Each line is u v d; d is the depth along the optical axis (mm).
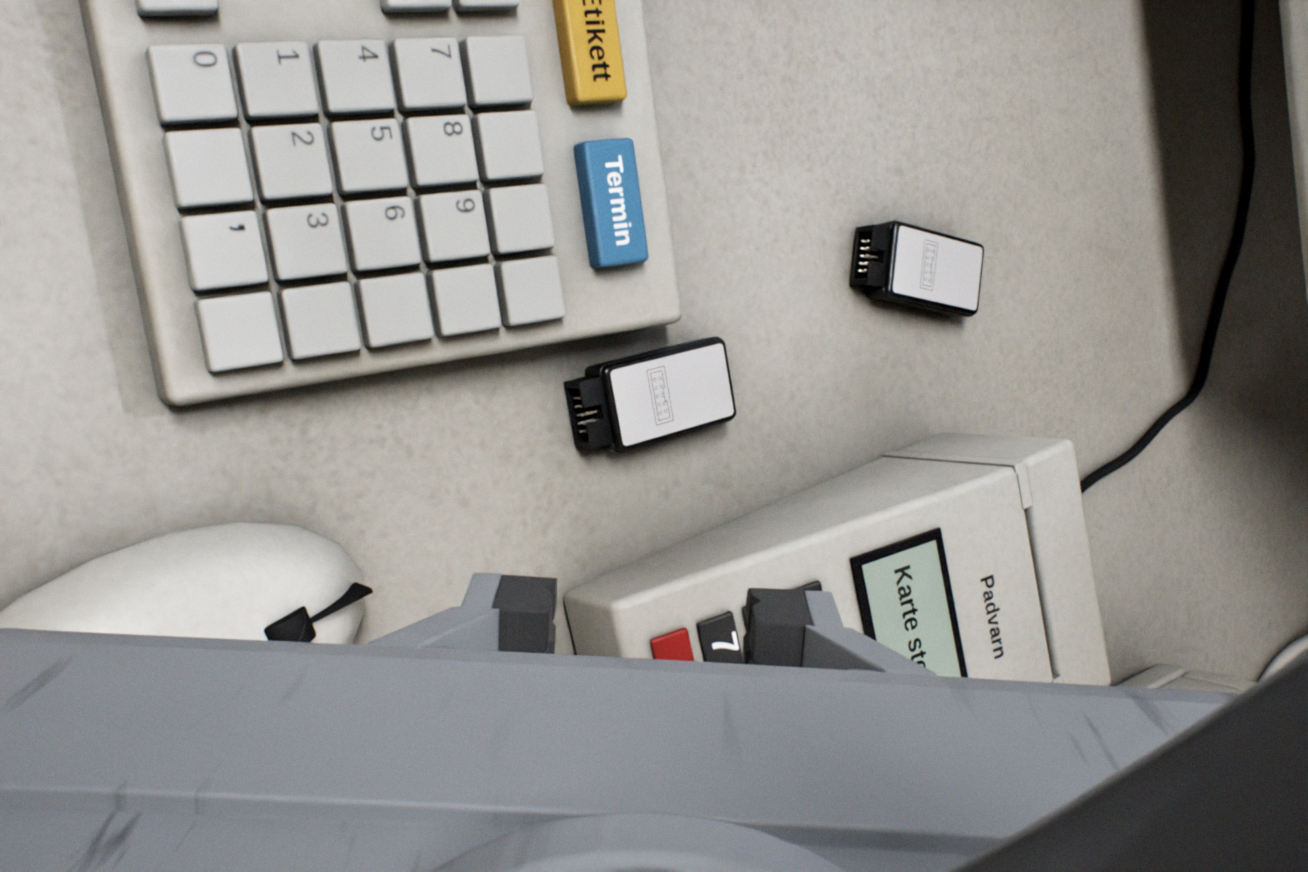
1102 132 497
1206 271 542
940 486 378
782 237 405
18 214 278
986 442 417
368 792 132
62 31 282
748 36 393
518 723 147
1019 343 474
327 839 128
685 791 136
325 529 321
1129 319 512
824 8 411
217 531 292
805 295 412
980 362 462
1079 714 157
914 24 435
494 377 347
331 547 307
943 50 444
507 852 106
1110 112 499
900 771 142
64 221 283
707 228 387
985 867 55
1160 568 532
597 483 368
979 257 441
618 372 356
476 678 157
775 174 402
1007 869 54
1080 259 493
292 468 315
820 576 359
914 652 372
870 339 429
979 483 377
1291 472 588
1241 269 557
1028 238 474
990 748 148
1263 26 558
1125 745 150
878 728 151
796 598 209
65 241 283
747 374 399
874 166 427
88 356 287
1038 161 476
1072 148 487
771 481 406
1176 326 531
